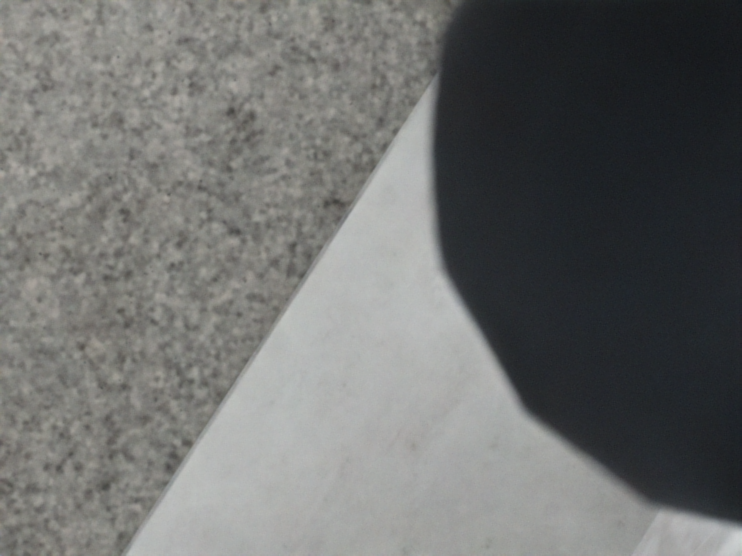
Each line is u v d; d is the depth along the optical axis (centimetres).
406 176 102.6
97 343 113.4
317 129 113.8
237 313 114.1
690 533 23.8
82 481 113.9
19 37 111.6
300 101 113.6
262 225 113.9
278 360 102.7
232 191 113.6
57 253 112.8
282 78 113.4
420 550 104.2
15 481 113.5
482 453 104.2
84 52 112.1
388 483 103.8
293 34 113.2
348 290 102.8
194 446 103.5
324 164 114.0
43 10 111.7
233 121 113.3
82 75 112.2
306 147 113.8
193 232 113.5
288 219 114.0
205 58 112.8
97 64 112.2
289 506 103.3
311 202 114.1
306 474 103.3
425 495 104.0
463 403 103.9
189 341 113.9
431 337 103.4
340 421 103.3
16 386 113.1
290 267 114.2
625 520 105.3
